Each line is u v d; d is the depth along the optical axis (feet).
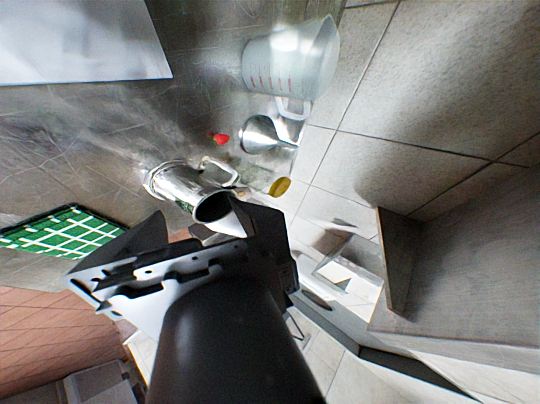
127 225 0.921
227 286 0.247
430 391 2.894
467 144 0.815
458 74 0.706
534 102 0.639
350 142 1.149
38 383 5.507
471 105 0.735
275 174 1.773
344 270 1.578
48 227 0.628
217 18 0.615
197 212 0.902
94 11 0.409
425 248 0.914
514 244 0.527
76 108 0.517
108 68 0.483
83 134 0.565
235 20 0.658
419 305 0.653
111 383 7.457
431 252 0.844
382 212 1.242
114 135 0.625
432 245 0.882
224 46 0.690
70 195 0.650
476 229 0.710
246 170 1.389
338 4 0.756
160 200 0.969
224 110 0.882
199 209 0.941
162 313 0.248
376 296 2.110
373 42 0.799
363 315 2.679
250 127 1.045
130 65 0.509
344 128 1.117
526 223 0.547
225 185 0.786
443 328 0.511
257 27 0.732
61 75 0.435
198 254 0.244
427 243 0.935
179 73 0.642
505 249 0.539
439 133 0.851
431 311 0.589
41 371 5.221
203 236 1.852
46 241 0.645
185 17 0.555
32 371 4.934
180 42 0.587
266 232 0.346
